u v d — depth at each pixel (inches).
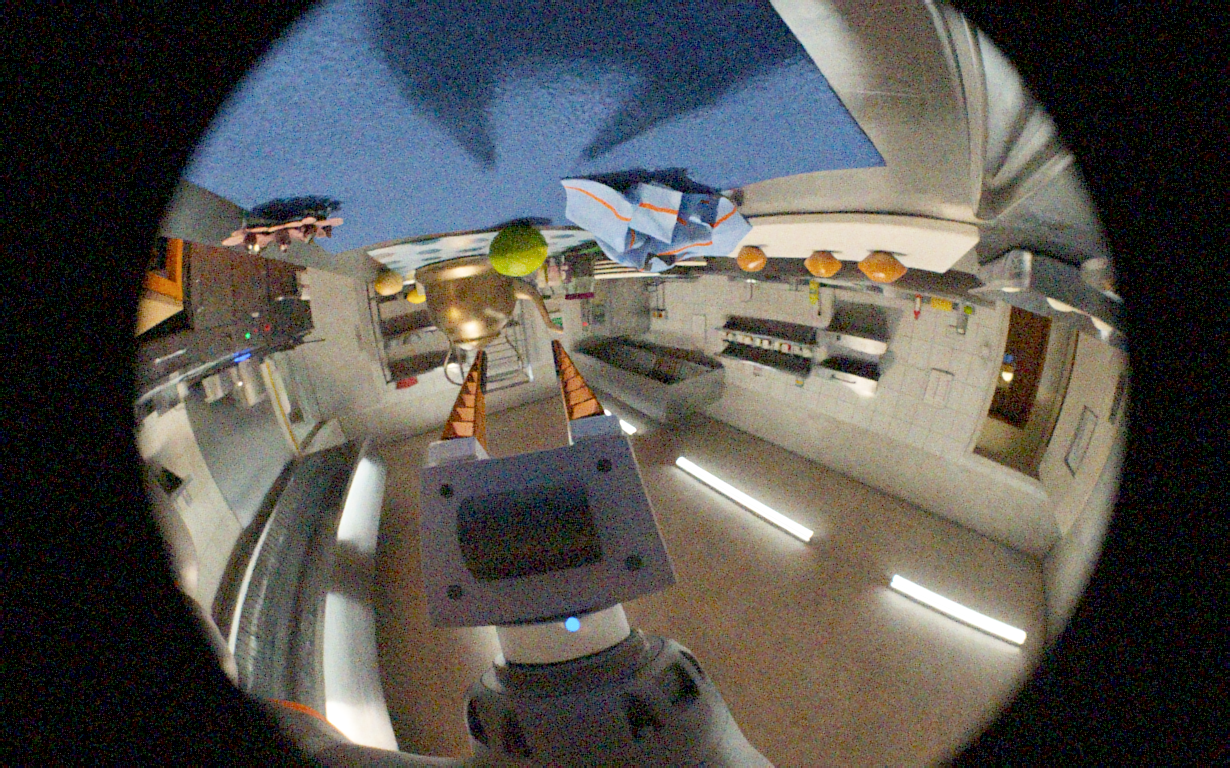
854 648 32.94
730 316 124.82
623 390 140.58
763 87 2.12
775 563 63.71
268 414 44.26
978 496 43.47
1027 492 24.75
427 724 18.49
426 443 130.72
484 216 7.97
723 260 90.55
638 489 4.27
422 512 3.41
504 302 18.68
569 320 181.83
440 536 3.26
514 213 8.37
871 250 10.09
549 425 150.55
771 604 51.94
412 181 3.88
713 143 4.13
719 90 2.38
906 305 61.95
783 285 99.06
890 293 64.78
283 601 18.33
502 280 18.03
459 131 2.79
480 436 5.26
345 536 38.03
